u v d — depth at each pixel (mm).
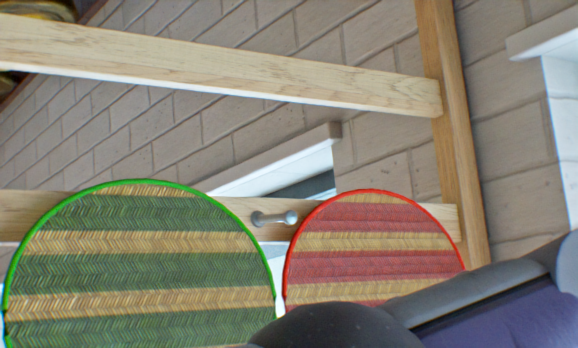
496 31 990
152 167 1776
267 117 1404
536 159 932
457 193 968
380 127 1159
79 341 647
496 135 982
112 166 1961
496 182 979
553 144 914
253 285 751
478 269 101
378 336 81
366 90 928
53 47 723
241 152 1470
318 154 1299
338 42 1249
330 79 901
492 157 986
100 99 2046
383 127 1153
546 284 97
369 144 1177
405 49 1123
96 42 749
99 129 2042
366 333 81
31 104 2516
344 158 1223
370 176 1172
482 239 964
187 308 705
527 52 923
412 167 1101
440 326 88
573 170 916
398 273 850
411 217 883
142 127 1829
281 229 816
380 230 852
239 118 1482
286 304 767
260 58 852
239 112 1483
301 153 1284
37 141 2450
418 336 86
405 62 1122
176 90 1698
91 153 2079
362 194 852
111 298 668
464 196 964
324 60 1276
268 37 1414
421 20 1033
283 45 1374
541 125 929
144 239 698
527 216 939
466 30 1031
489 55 998
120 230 688
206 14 1605
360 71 929
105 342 658
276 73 859
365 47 1195
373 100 930
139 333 675
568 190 902
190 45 806
